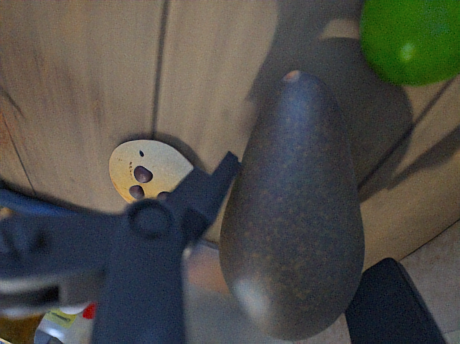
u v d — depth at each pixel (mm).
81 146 125
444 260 106
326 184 59
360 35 57
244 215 66
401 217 113
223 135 103
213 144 107
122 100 101
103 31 82
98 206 161
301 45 74
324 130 60
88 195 155
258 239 61
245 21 73
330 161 60
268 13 70
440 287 102
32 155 140
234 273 68
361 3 63
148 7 75
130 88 96
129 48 85
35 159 142
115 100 101
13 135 132
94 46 87
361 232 66
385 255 136
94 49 88
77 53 90
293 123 62
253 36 75
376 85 77
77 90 102
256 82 85
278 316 60
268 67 81
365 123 86
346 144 64
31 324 180
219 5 71
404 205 108
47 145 130
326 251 58
